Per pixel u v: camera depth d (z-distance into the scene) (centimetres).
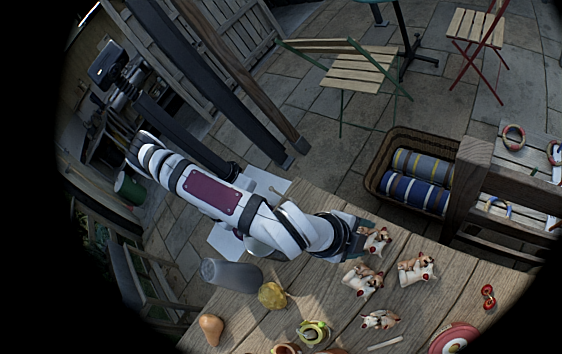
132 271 97.9
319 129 182.1
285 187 85.7
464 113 137.8
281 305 41.0
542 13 144.4
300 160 172.3
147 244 185.7
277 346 33.8
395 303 36.0
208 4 209.7
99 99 289.4
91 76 31.6
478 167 30.1
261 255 44.6
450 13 199.8
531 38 139.0
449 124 138.9
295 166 170.9
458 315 28.1
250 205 26.2
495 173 29.6
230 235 82.1
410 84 170.8
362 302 38.8
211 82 117.5
